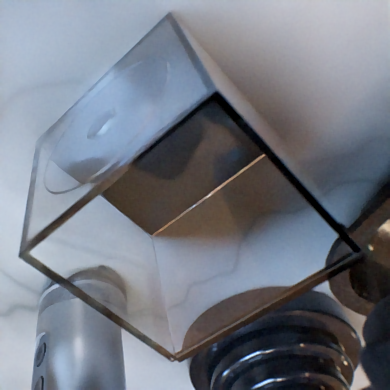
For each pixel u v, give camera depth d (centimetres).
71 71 19.3
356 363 27.3
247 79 19.4
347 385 24.5
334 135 20.9
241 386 25.0
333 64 19.0
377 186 22.4
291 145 21.2
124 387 20.9
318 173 22.0
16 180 22.4
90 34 18.4
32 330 28.7
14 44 18.7
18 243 24.7
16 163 21.9
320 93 19.8
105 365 20.6
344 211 23.3
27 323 28.3
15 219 23.8
